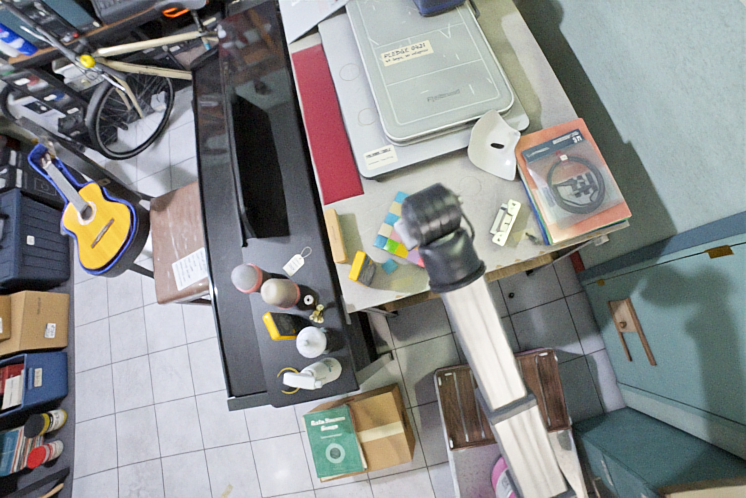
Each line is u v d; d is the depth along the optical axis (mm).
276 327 822
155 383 1957
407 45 1003
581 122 910
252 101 1170
